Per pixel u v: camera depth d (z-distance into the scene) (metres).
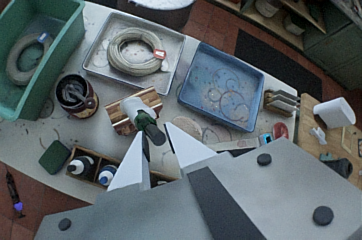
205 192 0.055
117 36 0.598
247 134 0.692
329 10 1.570
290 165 0.061
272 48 1.940
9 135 0.481
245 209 0.051
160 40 0.681
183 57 0.693
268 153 0.071
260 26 1.927
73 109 0.468
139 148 0.130
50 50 0.433
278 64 1.906
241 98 0.714
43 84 0.477
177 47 0.692
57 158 0.487
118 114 0.455
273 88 0.774
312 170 0.055
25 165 0.479
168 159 0.602
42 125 0.521
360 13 1.193
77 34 0.559
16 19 0.473
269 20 1.886
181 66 0.683
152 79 0.641
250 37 1.882
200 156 0.101
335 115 0.683
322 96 2.031
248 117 0.703
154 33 0.682
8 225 0.970
